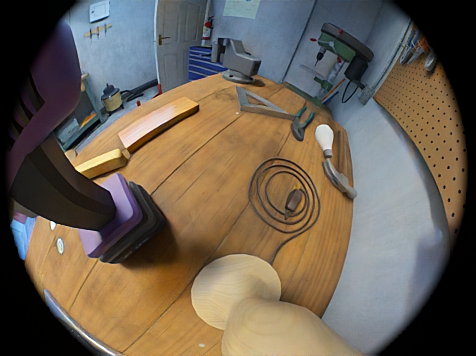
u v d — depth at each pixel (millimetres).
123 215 91
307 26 651
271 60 1194
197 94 351
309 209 223
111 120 1328
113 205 89
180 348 53
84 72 613
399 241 76
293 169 261
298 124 348
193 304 102
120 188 102
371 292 66
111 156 163
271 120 346
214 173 224
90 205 57
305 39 788
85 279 61
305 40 798
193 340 70
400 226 89
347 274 146
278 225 197
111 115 1379
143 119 234
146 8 585
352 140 421
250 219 195
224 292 102
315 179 266
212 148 251
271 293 121
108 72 1013
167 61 1196
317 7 397
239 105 354
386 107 200
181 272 133
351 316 59
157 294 105
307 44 823
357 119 428
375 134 268
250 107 332
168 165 213
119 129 230
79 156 165
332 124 468
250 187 218
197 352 54
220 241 169
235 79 436
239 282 113
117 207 92
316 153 317
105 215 74
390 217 124
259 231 187
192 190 200
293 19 657
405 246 58
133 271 112
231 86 424
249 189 216
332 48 386
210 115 304
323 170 289
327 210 230
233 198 208
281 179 246
